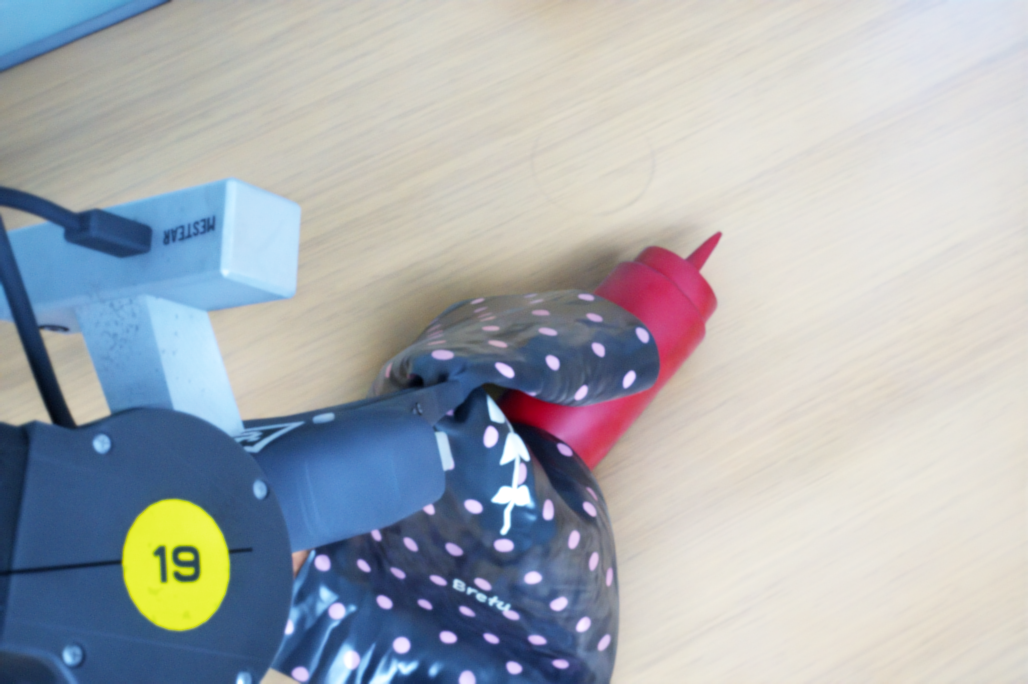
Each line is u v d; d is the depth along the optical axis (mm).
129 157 664
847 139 660
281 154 663
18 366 617
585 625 513
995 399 601
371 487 312
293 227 311
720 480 588
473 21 694
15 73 686
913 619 560
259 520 241
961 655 554
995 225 638
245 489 240
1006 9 691
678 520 580
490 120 668
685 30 689
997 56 678
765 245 636
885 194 646
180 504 226
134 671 211
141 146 666
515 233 641
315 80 681
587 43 687
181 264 298
